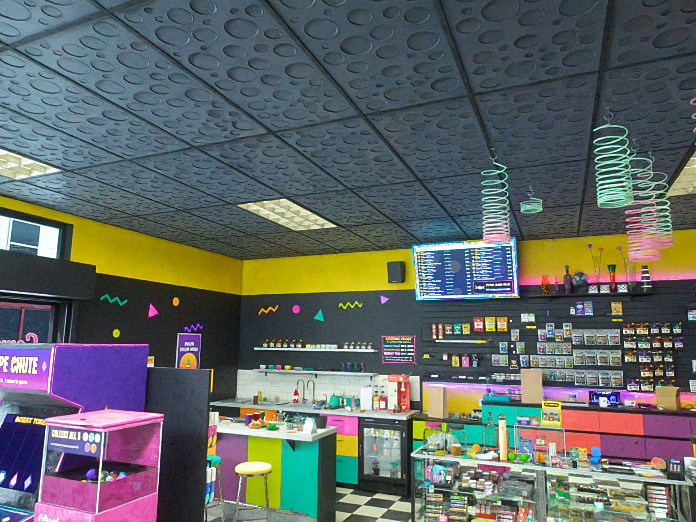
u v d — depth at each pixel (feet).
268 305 24.537
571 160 11.353
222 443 16.772
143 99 8.719
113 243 18.171
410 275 21.795
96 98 8.675
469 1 6.119
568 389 18.623
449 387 20.403
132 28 6.716
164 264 20.474
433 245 19.903
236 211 16.102
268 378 23.894
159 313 20.074
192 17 6.485
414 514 11.852
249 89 8.337
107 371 8.362
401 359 21.357
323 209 15.769
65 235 16.776
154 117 9.383
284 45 7.095
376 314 22.168
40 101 8.808
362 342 21.887
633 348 17.724
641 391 17.464
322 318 23.225
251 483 16.100
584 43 6.953
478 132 9.911
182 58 7.418
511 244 18.722
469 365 20.198
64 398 7.618
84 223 17.095
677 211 15.621
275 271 24.666
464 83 8.012
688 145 10.442
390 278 21.431
